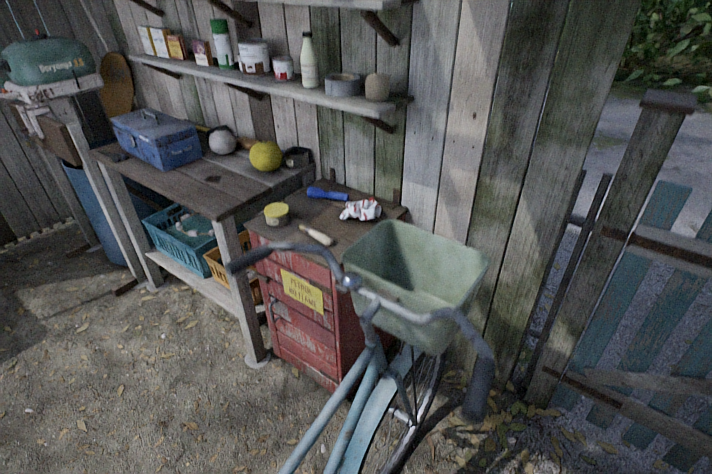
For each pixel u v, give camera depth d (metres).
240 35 1.713
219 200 1.546
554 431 1.704
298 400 1.839
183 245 2.021
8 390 1.903
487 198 1.371
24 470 1.608
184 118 2.315
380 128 1.405
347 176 1.733
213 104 2.075
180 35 1.798
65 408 1.824
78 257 2.727
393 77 1.366
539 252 1.351
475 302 1.635
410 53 1.301
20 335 2.177
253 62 1.534
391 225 1.138
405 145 1.471
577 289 1.395
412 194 1.562
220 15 1.728
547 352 1.608
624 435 1.594
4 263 2.686
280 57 1.522
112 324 2.231
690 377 1.306
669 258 1.169
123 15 2.183
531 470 1.576
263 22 1.600
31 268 2.639
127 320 2.254
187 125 1.785
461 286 1.079
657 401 1.430
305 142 1.790
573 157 1.141
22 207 2.753
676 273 1.189
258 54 1.524
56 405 1.837
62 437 1.715
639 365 1.405
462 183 1.402
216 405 1.825
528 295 1.461
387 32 1.220
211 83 1.999
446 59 1.226
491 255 1.475
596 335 1.451
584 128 1.088
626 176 1.134
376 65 1.394
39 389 1.905
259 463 1.616
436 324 0.899
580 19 0.978
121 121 1.839
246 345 1.965
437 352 0.979
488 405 1.805
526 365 1.974
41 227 2.890
